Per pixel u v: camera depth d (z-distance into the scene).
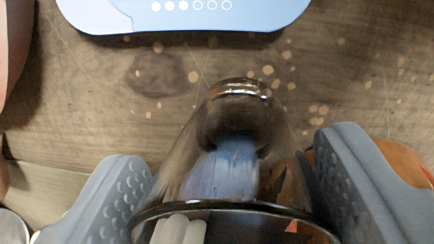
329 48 0.074
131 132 0.107
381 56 0.072
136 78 0.089
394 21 0.063
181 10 0.061
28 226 0.236
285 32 0.073
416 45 0.066
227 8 0.060
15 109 0.108
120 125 0.105
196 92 0.091
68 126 0.110
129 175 0.059
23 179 0.157
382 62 0.073
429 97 0.077
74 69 0.089
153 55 0.083
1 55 0.057
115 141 0.112
